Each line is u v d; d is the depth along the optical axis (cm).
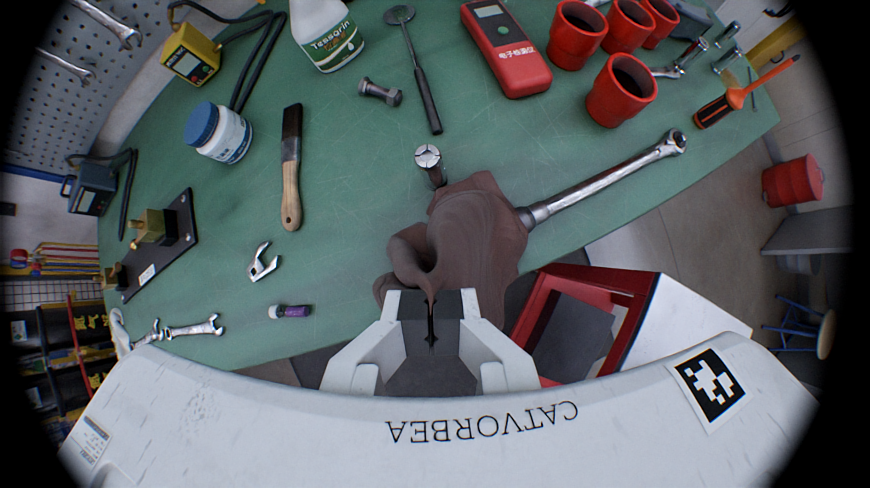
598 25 22.8
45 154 21.3
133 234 40.7
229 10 37.9
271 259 33.2
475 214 18.4
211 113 26.9
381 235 31.1
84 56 16.8
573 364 68.7
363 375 5.8
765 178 77.8
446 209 17.5
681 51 26.5
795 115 47.3
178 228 35.9
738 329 22.9
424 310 8.1
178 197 36.5
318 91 34.4
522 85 27.1
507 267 26.4
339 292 31.3
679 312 25.9
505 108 30.3
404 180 31.3
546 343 70.7
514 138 29.8
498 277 25.5
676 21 19.6
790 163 55.2
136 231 40.5
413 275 10.0
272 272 33.0
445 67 31.8
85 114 26.7
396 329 7.6
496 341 6.6
